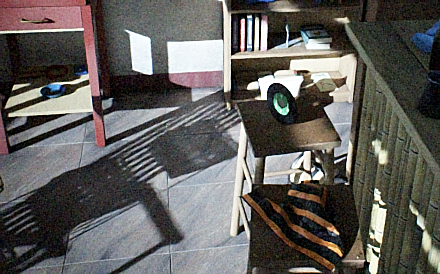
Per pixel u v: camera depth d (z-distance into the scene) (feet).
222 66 13.187
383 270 8.402
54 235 9.297
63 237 9.272
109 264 8.865
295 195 6.622
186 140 11.597
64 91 11.398
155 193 10.249
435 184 6.563
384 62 7.746
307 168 9.189
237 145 11.548
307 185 6.638
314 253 6.029
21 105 10.913
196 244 9.300
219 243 9.344
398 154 7.659
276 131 7.889
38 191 10.131
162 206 9.985
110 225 9.546
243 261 9.057
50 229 9.401
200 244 9.305
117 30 12.323
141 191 10.273
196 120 12.197
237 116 12.404
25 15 9.871
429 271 6.822
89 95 11.326
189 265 8.933
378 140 8.358
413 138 6.506
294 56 13.394
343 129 12.212
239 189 9.026
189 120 12.183
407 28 8.685
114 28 12.291
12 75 12.301
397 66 7.672
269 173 9.119
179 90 13.153
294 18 12.972
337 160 11.318
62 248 9.080
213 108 12.612
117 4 12.077
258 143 7.640
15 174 10.470
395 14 11.765
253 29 12.264
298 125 8.036
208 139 11.663
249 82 12.746
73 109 10.895
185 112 12.425
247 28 12.015
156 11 12.310
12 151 11.012
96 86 10.693
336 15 13.146
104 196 10.115
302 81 13.257
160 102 12.698
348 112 12.769
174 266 8.900
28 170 10.581
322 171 9.996
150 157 11.084
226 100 12.653
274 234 6.284
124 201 10.038
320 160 8.447
